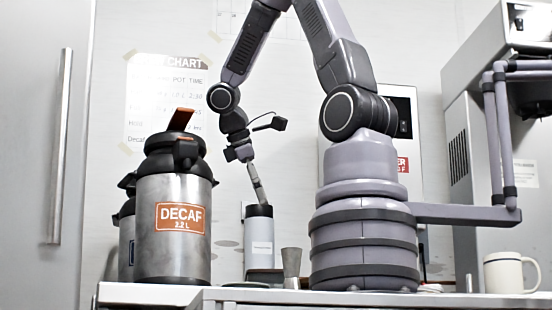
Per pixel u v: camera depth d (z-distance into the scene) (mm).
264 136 2632
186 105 2617
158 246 1895
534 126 2536
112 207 2487
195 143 1934
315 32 1652
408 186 2317
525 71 1665
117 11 2674
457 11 2883
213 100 1827
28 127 1664
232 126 1836
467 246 2448
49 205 1574
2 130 1653
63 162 1595
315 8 1667
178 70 2647
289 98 2684
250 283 1883
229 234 2522
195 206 1937
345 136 1524
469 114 2509
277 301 1139
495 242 2403
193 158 1927
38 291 1574
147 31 2670
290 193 2592
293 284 1869
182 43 2678
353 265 1411
